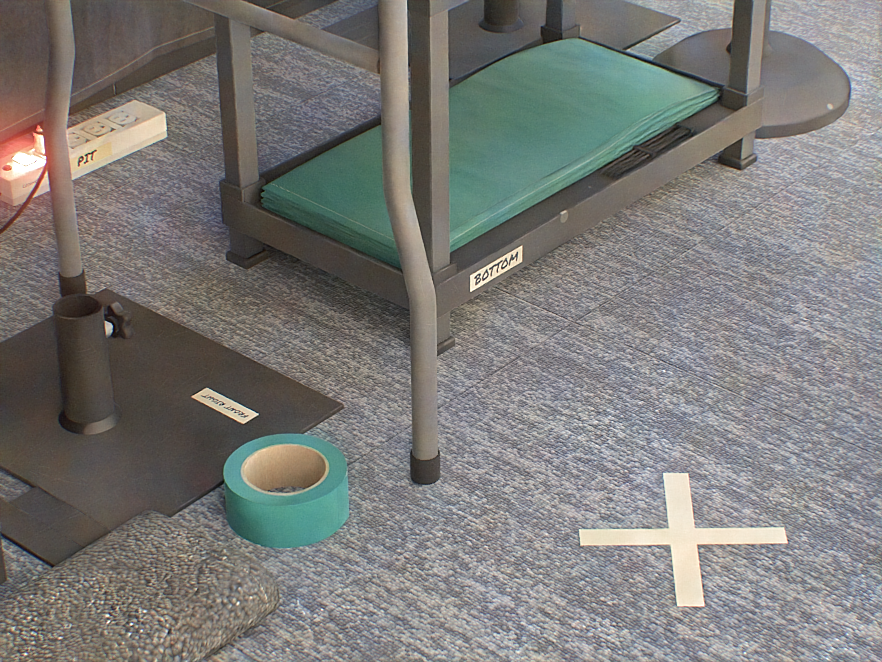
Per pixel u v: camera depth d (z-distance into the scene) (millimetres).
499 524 1928
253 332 2219
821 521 1928
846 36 2867
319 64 2801
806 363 2159
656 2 2974
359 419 2077
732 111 2492
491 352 2182
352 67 2792
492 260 2186
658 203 2459
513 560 1882
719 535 1909
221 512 1947
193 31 2467
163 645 1711
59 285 2280
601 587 1848
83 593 1773
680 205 2454
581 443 2039
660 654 1771
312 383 2133
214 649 1752
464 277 2158
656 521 1930
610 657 1768
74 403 2040
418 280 1868
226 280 2313
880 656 1767
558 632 1796
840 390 2115
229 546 1903
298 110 2681
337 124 2645
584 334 2211
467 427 2064
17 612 1752
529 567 1873
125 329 2049
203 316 2248
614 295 2279
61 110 2152
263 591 1782
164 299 2279
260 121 2654
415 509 1949
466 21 2906
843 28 2891
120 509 1942
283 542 1897
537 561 1881
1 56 2213
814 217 2427
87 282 2311
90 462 2007
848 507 1946
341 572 1869
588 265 2335
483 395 2112
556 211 2281
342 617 1816
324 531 1907
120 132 2550
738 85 2480
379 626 1805
